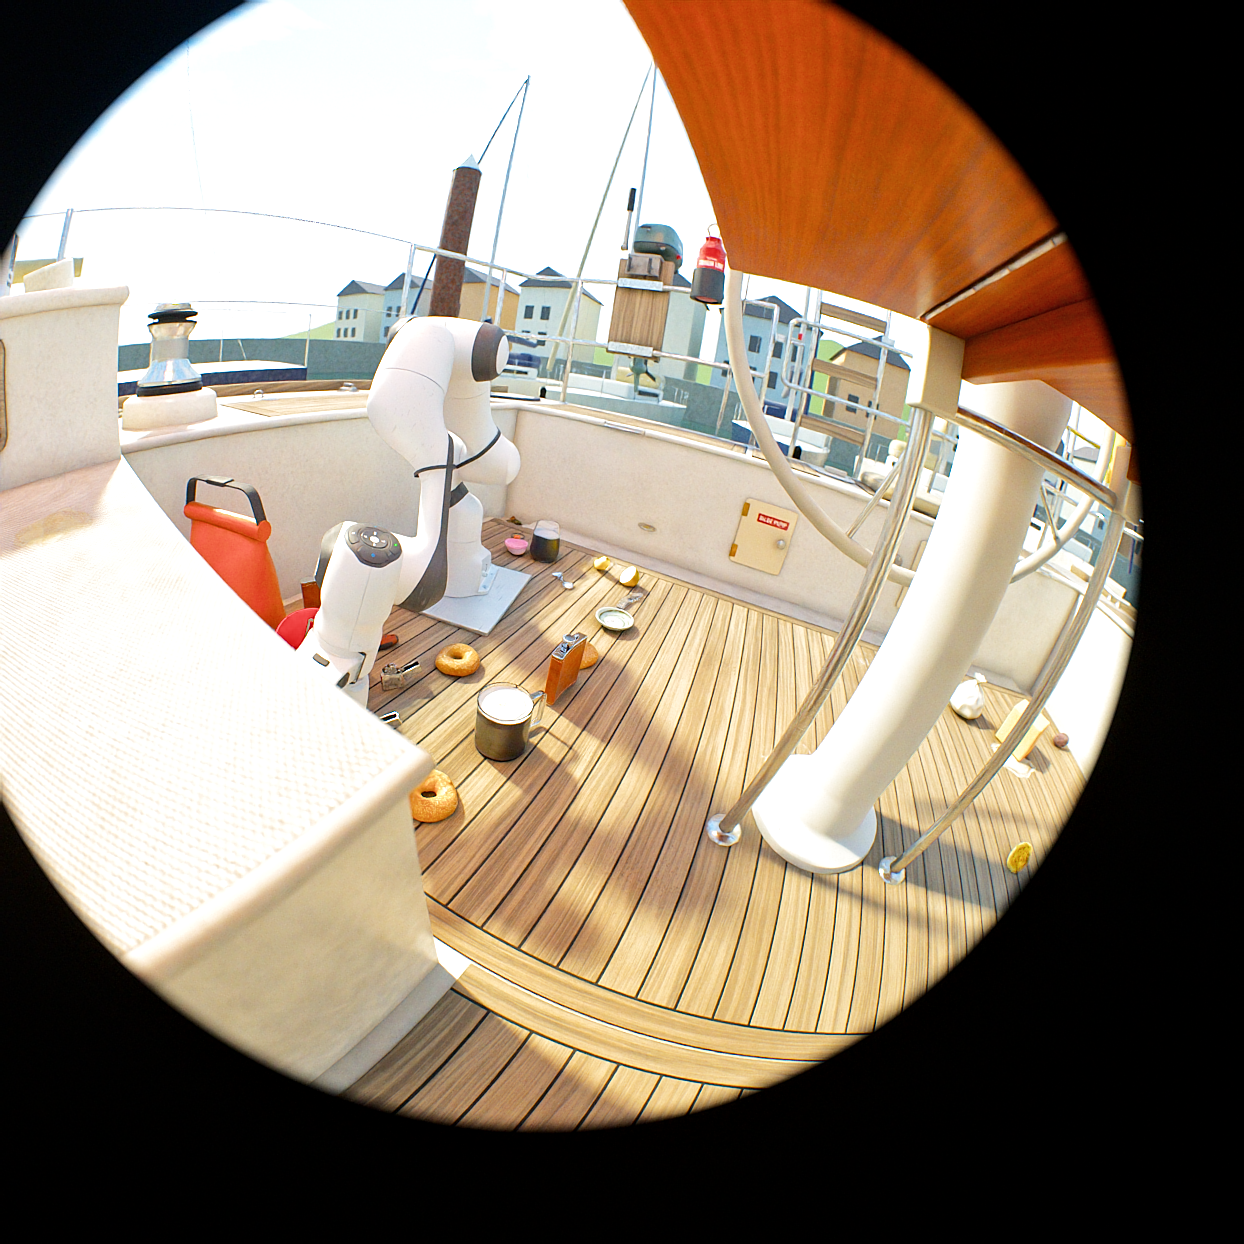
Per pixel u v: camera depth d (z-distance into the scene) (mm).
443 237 4509
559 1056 190
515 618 1010
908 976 174
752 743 682
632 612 1110
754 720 745
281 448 799
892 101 54
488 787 556
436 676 774
